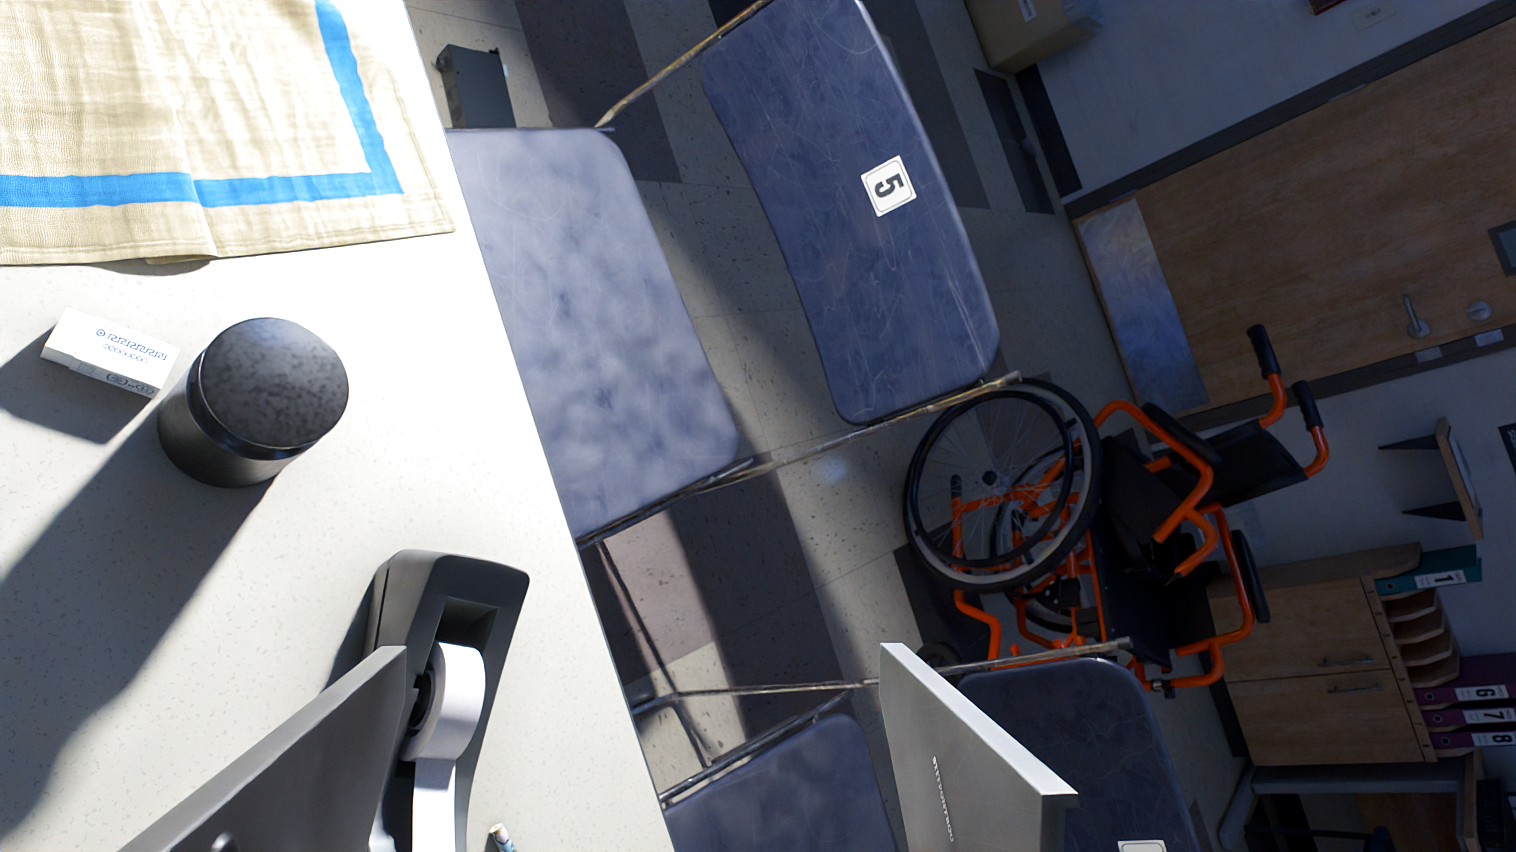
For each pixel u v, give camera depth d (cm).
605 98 174.9
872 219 97.6
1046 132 355.5
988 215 296.5
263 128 45.7
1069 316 323.6
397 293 48.8
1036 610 214.5
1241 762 321.1
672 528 154.6
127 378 36.8
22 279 36.3
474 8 156.6
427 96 54.2
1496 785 256.4
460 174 89.9
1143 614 181.0
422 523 45.9
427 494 46.6
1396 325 286.9
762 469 109.3
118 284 38.8
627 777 50.3
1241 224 313.2
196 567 37.9
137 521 36.8
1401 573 274.7
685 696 139.5
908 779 14.7
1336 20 286.0
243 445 35.6
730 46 98.8
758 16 96.1
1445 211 273.9
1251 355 317.3
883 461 207.9
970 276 92.6
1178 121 322.7
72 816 32.4
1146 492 166.5
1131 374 347.0
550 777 46.9
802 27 94.6
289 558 40.7
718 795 90.1
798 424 188.8
